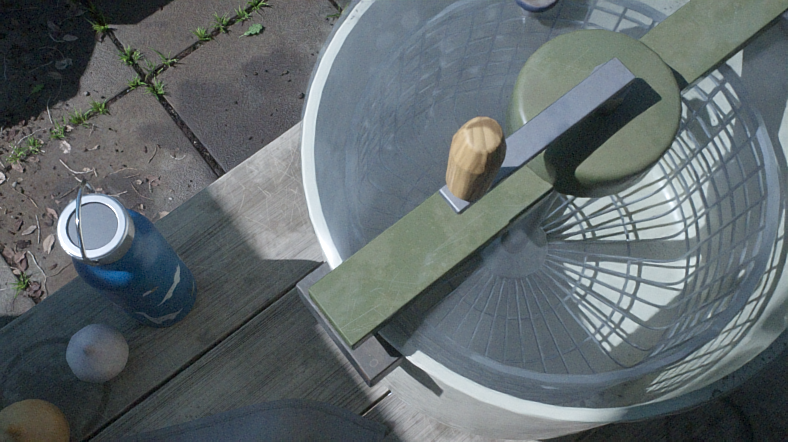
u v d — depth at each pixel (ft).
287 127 5.680
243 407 2.495
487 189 1.296
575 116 1.402
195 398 2.511
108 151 5.618
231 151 5.624
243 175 2.737
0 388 2.521
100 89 5.762
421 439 2.477
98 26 5.893
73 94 5.749
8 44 5.863
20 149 5.617
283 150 2.766
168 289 2.303
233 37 5.894
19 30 5.897
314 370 2.538
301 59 5.842
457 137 1.182
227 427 2.468
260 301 2.606
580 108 1.406
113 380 2.529
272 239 2.669
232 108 5.723
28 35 5.886
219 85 5.777
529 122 1.399
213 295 2.611
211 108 5.723
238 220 2.689
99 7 5.960
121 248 1.958
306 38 5.894
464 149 1.164
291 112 5.715
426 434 2.481
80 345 2.393
